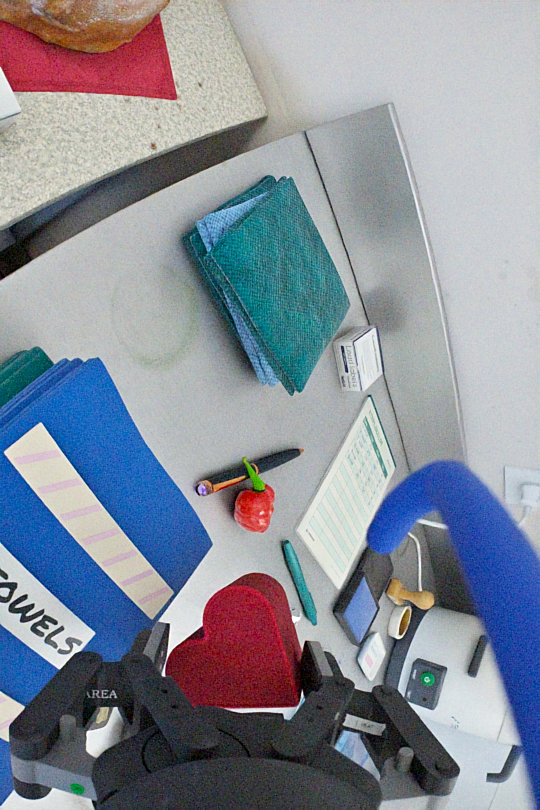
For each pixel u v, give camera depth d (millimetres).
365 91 356
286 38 348
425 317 490
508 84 288
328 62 350
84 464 175
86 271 243
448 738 759
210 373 334
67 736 101
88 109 259
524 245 384
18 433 150
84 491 173
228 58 358
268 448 398
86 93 255
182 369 311
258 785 68
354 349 461
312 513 460
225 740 112
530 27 243
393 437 632
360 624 570
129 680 136
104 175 283
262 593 182
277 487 414
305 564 466
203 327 324
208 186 312
